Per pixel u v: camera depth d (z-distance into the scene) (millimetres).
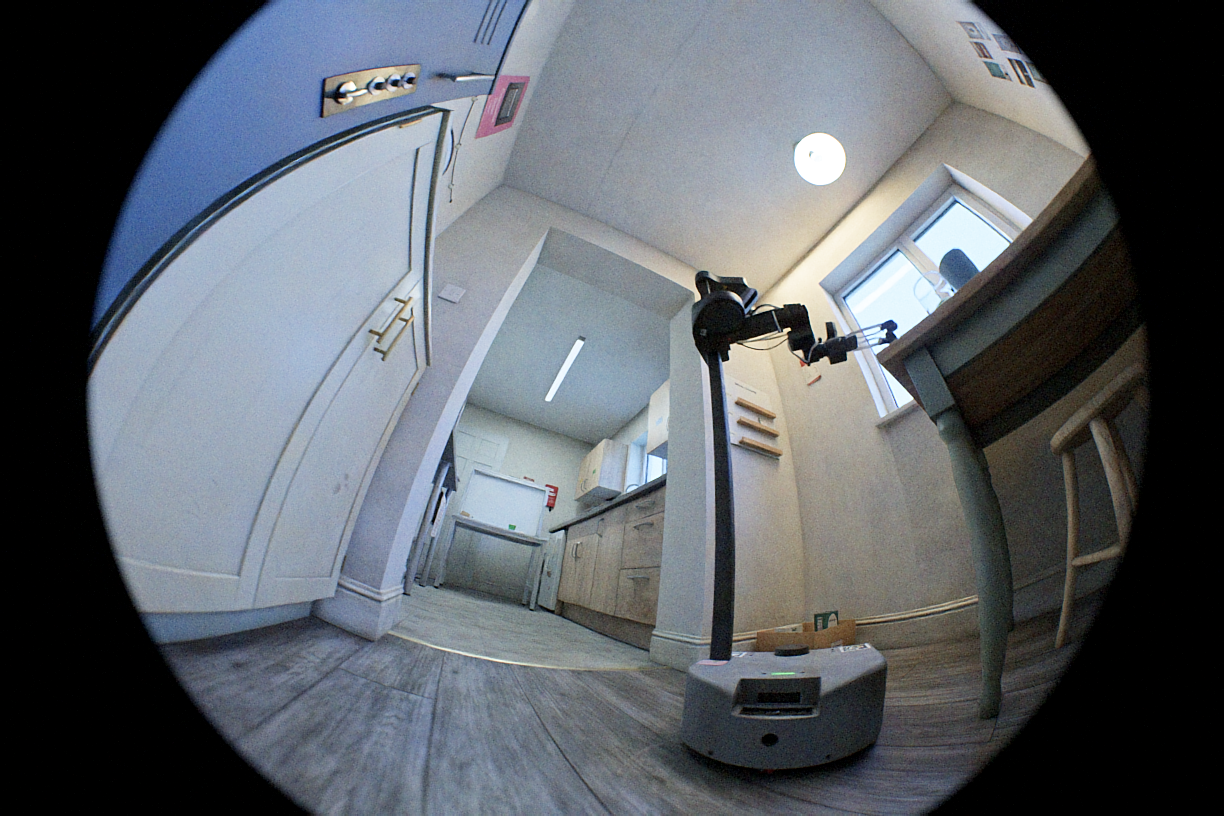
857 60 760
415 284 601
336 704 172
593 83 1210
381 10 90
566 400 3827
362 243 349
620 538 1807
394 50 154
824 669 290
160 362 72
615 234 1953
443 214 1211
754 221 1816
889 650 615
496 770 179
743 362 1803
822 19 627
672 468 1494
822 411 1470
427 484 966
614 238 1916
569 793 160
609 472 3467
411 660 465
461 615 1251
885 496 982
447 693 370
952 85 524
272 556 254
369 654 392
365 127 229
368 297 435
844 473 1220
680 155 1539
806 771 160
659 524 1492
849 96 968
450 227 1334
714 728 262
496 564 3245
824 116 1128
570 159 1620
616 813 127
